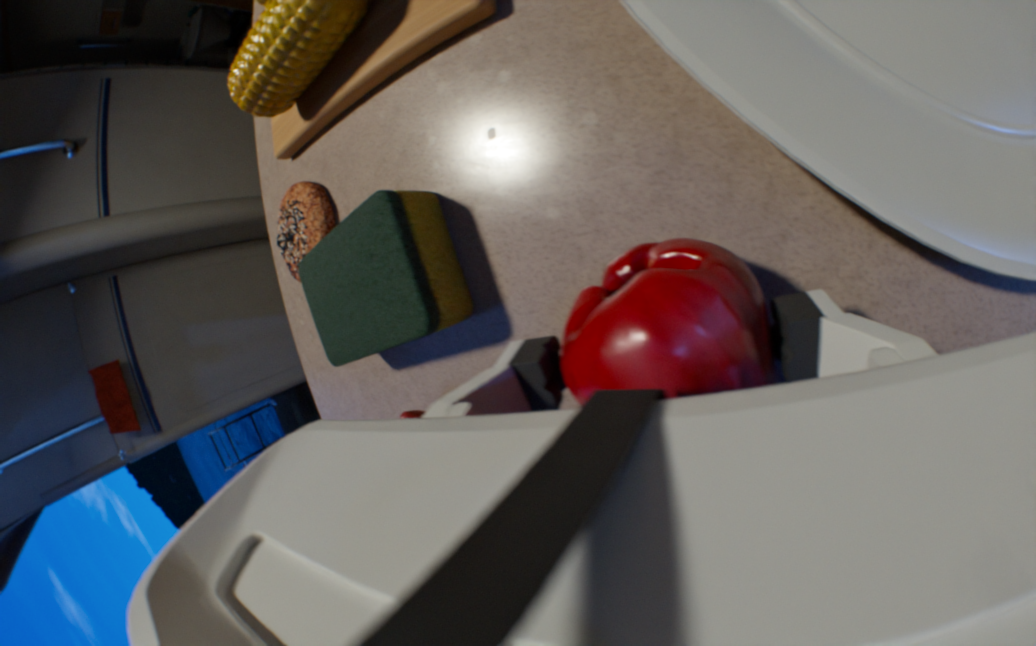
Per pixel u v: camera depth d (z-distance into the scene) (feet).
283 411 8.512
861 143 0.227
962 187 0.186
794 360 0.244
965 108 0.167
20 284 1.270
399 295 0.468
